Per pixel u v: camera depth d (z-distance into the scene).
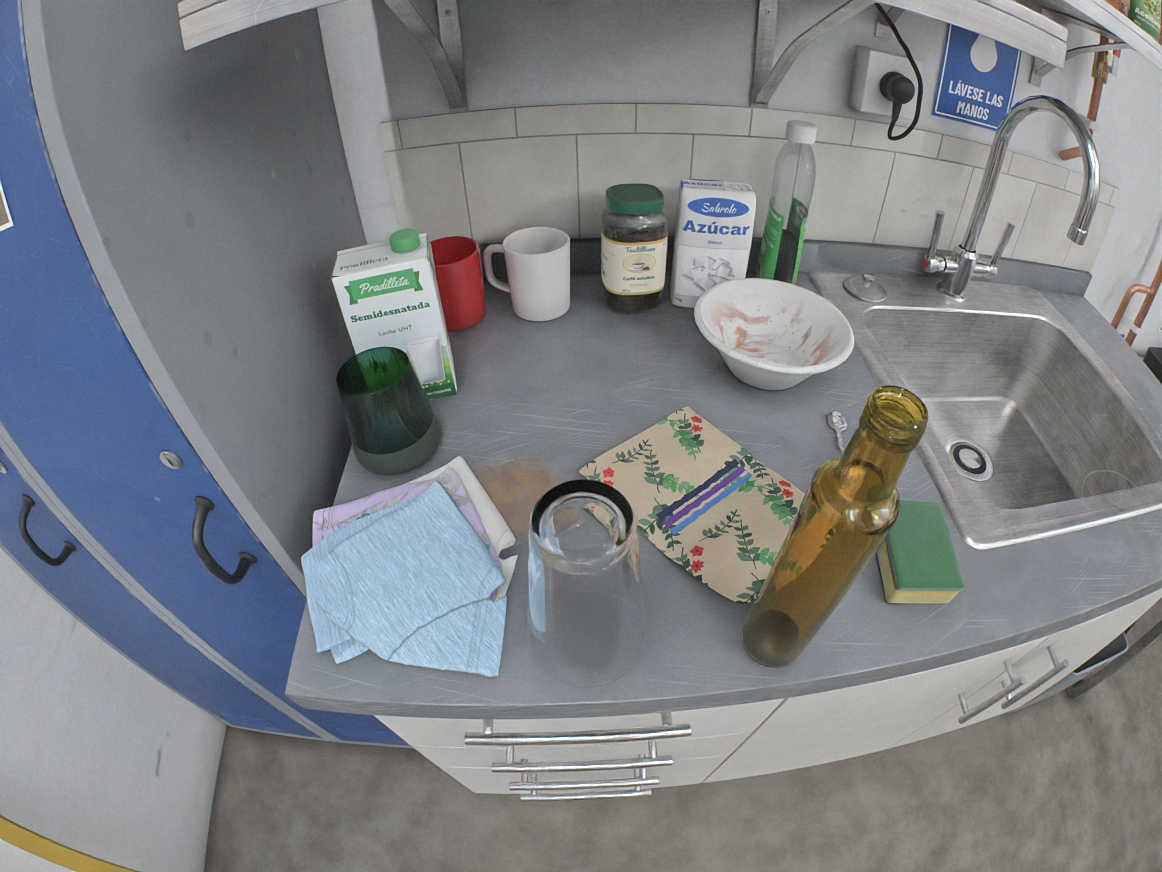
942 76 0.548
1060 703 1.029
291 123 0.477
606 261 0.651
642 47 0.557
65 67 0.169
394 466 0.493
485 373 0.614
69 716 0.611
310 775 1.046
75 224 0.230
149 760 0.795
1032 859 0.752
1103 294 0.785
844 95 0.588
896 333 0.733
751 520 0.450
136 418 0.348
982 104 0.567
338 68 0.547
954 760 0.998
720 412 0.560
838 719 0.632
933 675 0.542
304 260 0.536
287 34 0.433
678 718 0.540
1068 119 0.405
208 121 0.337
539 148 0.642
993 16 0.206
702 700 0.369
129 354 0.305
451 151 0.637
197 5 0.195
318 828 0.958
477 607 0.402
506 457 0.524
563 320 0.684
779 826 0.961
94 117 0.211
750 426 0.545
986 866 0.784
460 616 0.397
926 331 0.730
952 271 0.696
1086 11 0.249
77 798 0.551
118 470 0.391
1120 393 0.572
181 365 0.338
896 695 0.583
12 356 0.289
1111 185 0.615
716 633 0.393
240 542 0.470
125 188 0.258
